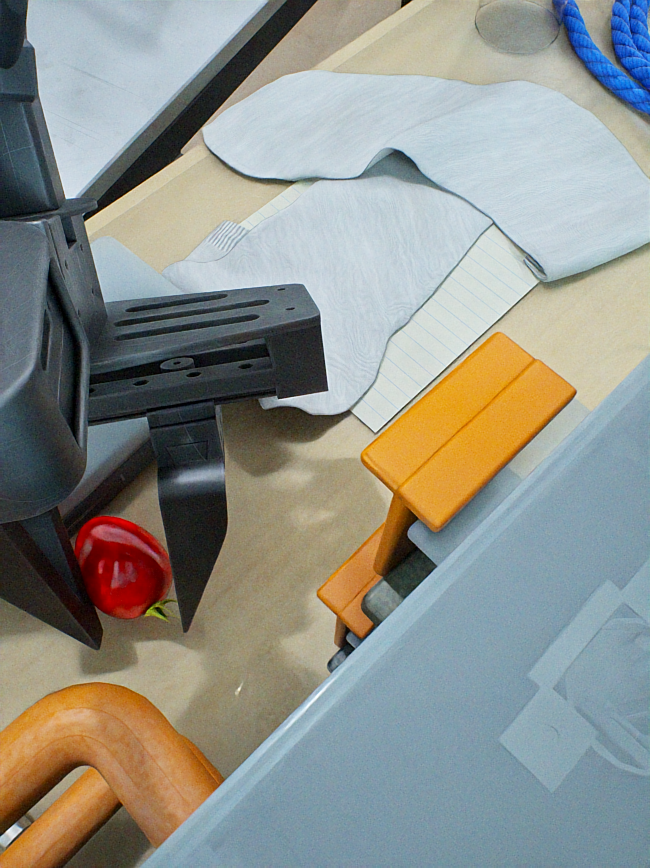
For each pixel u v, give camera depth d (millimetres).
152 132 450
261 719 255
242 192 358
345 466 296
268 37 520
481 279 334
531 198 352
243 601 272
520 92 379
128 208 353
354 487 292
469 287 332
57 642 265
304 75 391
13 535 201
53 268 120
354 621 191
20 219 169
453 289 332
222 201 356
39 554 216
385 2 1643
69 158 429
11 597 216
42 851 204
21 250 115
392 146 339
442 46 405
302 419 305
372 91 379
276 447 299
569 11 400
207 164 366
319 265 331
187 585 230
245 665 262
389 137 366
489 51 404
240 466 296
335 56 401
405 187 349
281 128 372
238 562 279
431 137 346
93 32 477
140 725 138
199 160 367
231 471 295
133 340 186
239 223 350
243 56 503
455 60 400
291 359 198
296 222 341
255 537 283
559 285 335
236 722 254
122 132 439
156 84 457
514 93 376
